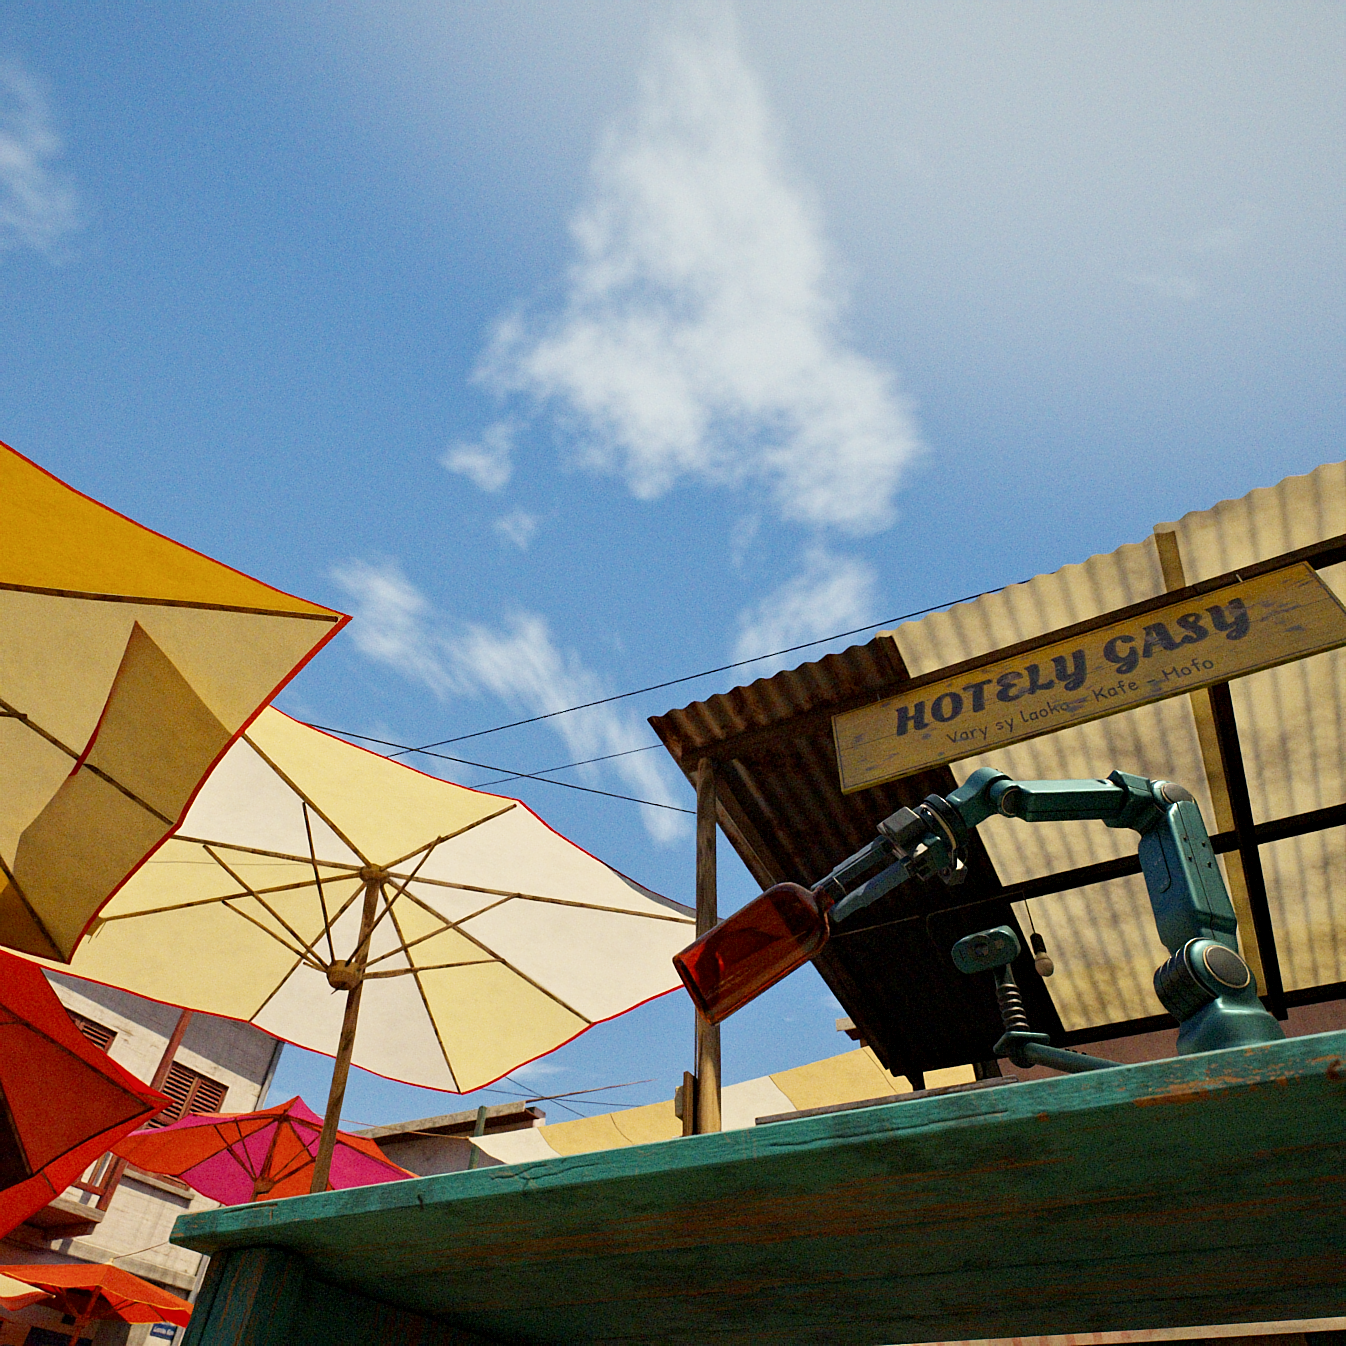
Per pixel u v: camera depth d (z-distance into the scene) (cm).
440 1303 89.5
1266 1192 57.9
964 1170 56.8
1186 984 83.8
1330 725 263.9
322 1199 71.8
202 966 356.0
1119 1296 78.0
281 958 362.5
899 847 100.8
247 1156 543.3
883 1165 56.7
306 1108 510.7
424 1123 1340.9
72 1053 390.0
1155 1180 57.0
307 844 315.8
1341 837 292.3
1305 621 212.2
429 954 364.2
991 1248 68.9
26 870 281.5
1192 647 222.9
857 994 355.0
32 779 255.1
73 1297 853.1
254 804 285.1
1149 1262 70.2
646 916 314.8
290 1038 387.4
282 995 375.2
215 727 220.1
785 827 312.8
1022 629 255.0
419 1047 402.3
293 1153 591.5
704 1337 96.5
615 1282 80.6
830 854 320.6
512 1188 64.2
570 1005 365.1
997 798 99.2
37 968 367.7
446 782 249.8
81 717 235.7
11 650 227.2
